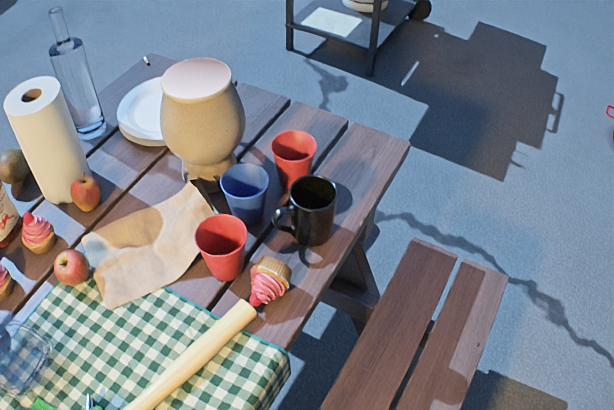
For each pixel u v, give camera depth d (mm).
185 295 838
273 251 900
